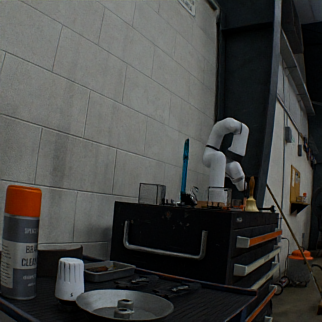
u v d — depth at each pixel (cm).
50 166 108.5
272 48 211.1
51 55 107.9
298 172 576.3
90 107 125.5
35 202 51.7
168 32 177.0
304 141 612.3
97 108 128.9
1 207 91.2
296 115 666.8
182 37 191.2
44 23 104.2
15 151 96.2
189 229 102.6
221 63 234.0
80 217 120.3
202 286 71.9
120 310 43.4
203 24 218.8
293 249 562.2
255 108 221.7
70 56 115.7
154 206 110.7
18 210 49.7
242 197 216.1
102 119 131.5
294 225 556.9
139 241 111.3
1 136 91.7
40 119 104.8
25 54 98.3
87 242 122.9
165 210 108.2
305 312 266.6
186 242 102.3
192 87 201.1
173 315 50.6
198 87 208.5
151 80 162.1
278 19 223.8
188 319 49.0
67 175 115.2
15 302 46.1
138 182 152.3
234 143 169.5
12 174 95.1
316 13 827.1
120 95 141.3
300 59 788.4
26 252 49.5
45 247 105.3
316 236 778.2
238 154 166.5
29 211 50.6
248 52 231.3
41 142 105.2
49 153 108.2
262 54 224.8
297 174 564.6
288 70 577.1
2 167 92.0
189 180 196.1
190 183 197.3
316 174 808.1
